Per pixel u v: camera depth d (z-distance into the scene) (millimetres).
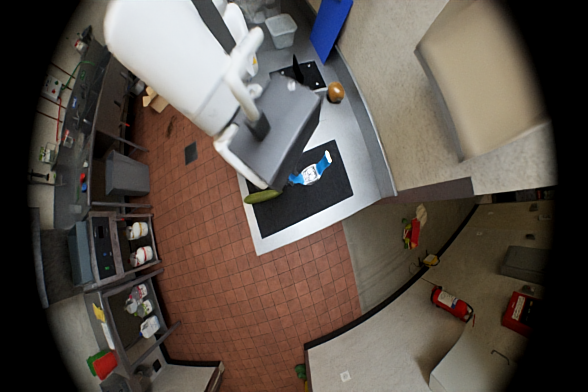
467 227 1322
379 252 1444
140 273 1329
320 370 954
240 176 576
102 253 597
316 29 569
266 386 1261
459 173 217
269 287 1393
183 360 1239
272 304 1377
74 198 535
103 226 661
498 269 517
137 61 50
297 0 648
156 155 1484
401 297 1267
